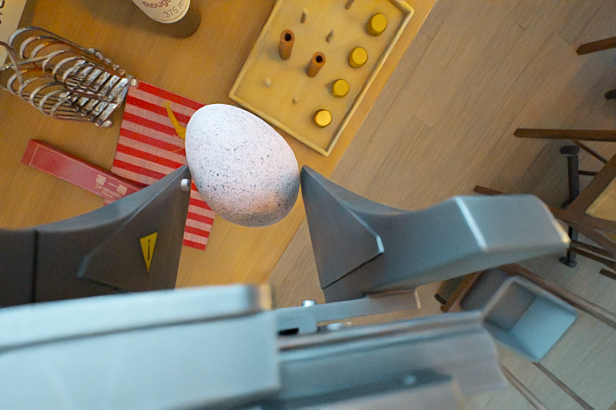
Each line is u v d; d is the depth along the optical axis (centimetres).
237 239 42.1
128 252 7.4
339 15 35.6
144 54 34.5
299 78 37.0
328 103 38.2
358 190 127.2
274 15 33.7
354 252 8.6
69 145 36.0
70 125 35.5
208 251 42.0
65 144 36.0
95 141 36.3
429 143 125.8
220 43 35.2
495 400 172.0
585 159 137.6
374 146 122.9
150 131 36.6
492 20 115.7
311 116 38.4
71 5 32.5
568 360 170.5
